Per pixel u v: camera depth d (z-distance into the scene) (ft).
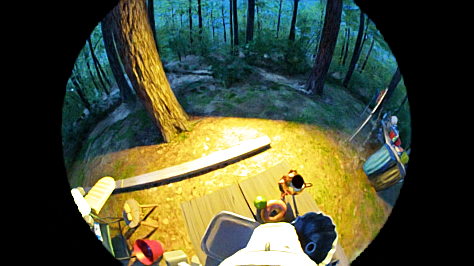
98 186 0.373
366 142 4.452
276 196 1.133
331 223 0.536
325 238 0.500
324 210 2.375
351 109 8.304
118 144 4.487
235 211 1.023
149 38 1.928
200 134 5.265
